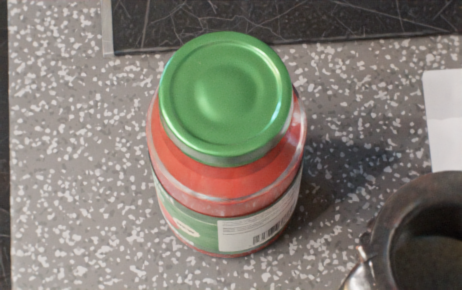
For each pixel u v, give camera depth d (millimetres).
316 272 721
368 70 757
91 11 769
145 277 721
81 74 757
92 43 763
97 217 731
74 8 770
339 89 754
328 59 760
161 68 758
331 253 725
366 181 737
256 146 574
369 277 624
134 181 737
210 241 685
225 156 573
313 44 762
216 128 578
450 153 741
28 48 762
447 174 637
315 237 727
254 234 677
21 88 755
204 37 590
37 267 723
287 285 719
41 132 746
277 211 660
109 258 724
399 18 761
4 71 808
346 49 761
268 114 580
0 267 770
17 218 731
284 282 720
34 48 762
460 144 743
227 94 582
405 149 743
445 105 750
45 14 769
